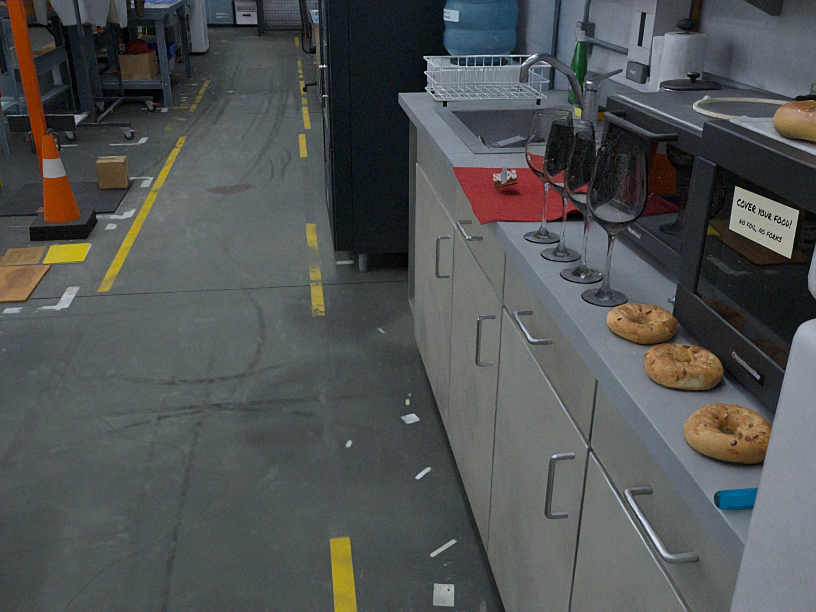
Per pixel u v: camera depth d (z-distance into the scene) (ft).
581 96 7.261
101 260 12.320
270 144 19.567
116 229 13.658
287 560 6.355
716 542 2.389
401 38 10.541
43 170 12.978
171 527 6.705
